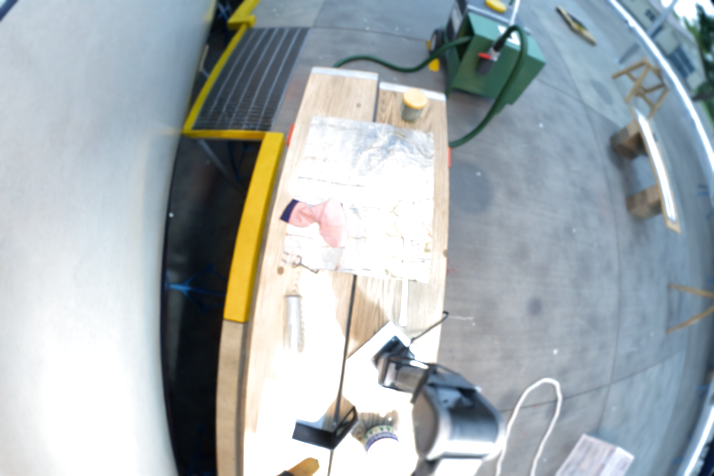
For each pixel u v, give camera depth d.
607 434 1.084
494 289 1.331
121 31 0.303
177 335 2.578
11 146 0.122
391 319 0.650
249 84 1.586
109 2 0.214
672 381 1.158
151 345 0.662
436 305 0.663
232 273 1.191
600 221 1.490
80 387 0.265
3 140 0.101
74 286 0.307
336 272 0.669
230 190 3.007
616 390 1.183
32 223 0.197
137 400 0.481
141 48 0.411
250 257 1.213
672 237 1.573
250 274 1.201
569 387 1.202
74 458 0.156
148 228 0.665
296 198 0.706
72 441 0.176
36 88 0.139
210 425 2.352
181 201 2.943
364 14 1.816
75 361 0.272
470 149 1.522
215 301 2.707
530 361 1.243
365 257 0.680
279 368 0.606
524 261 1.377
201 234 2.867
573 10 2.721
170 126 0.764
